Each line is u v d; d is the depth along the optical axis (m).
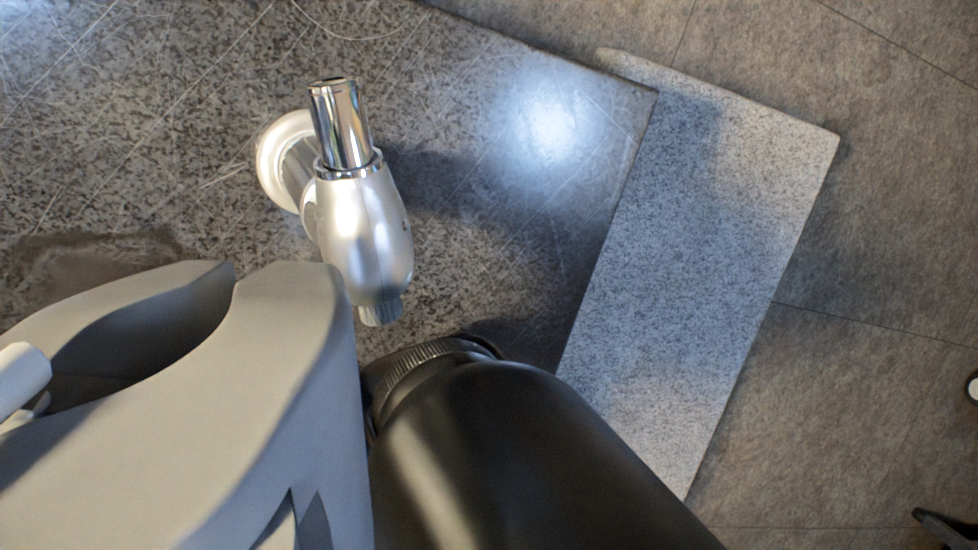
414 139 0.411
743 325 0.967
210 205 0.383
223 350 0.132
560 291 0.485
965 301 1.876
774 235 0.930
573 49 1.225
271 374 0.125
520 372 0.327
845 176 1.556
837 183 1.555
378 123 0.400
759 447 1.766
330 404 0.134
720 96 0.826
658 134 0.813
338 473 0.141
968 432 2.111
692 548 0.229
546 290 0.481
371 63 0.388
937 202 1.698
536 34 1.192
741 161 0.869
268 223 0.398
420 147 0.414
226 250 0.395
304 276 0.174
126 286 0.165
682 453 1.011
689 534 0.237
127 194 0.367
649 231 0.856
